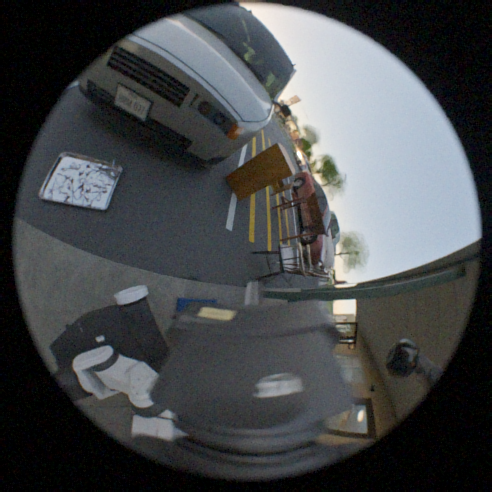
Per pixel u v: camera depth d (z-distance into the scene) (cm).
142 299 44.9
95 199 40.4
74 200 27.2
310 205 244.7
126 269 55.9
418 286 34.1
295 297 111.0
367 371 107.8
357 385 85.3
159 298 69.9
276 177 125.1
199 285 99.3
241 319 5.8
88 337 15.8
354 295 74.3
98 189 41.4
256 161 122.5
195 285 96.3
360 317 366.8
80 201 31.1
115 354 18.9
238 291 135.5
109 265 46.8
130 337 32.3
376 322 188.7
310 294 102.1
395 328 94.2
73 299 21.8
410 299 72.6
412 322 54.7
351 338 315.2
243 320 5.7
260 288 11.6
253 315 6.1
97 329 21.0
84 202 33.7
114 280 47.8
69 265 23.9
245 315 6.1
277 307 6.6
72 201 26.0
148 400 7.9
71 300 20.5
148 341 37.4
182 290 86.0
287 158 119.8
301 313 5.8
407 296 81.6
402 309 88.3
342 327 482.5
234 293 130.0
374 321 204.0
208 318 5.8
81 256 31.7
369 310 263.0
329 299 88.3
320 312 5.6
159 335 43.0
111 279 46.2
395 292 49.0
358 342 253.1
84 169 29.7
